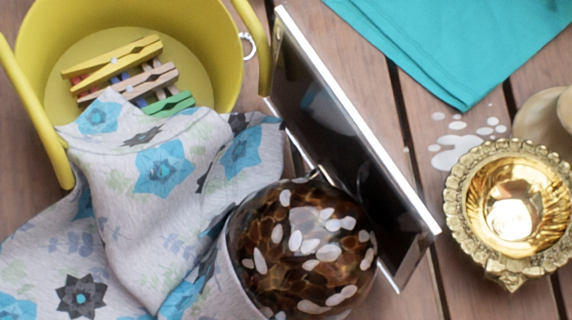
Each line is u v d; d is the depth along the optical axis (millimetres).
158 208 945
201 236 940
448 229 976
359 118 890
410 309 987
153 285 950
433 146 1034
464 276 1000
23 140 1008
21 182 996
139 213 938
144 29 1045
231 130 951
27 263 972
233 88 970
